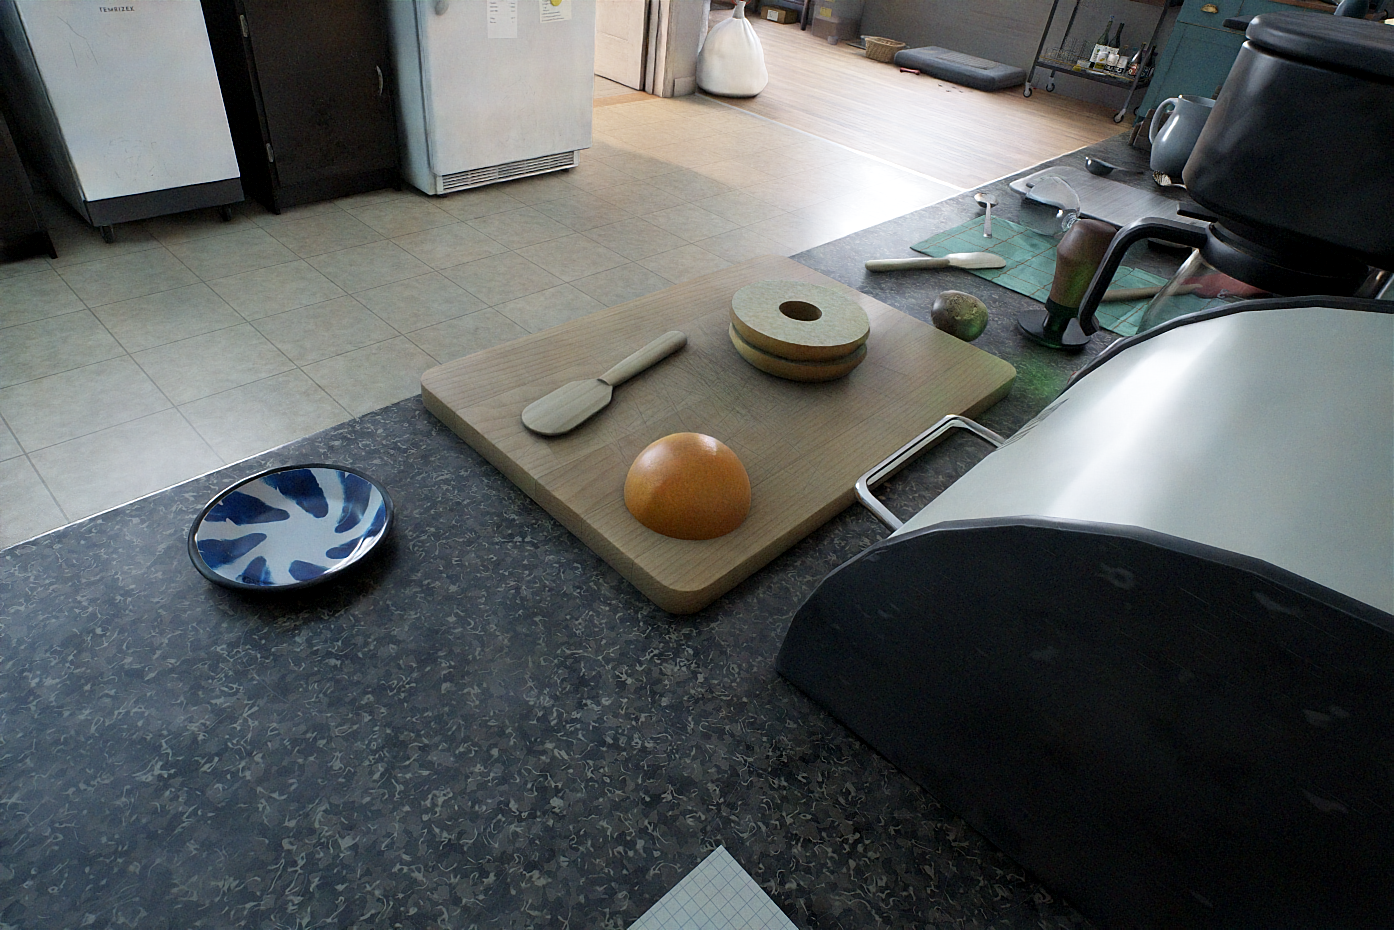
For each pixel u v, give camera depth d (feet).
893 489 1.729
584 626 1.344
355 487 1.505
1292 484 0.890
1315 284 1.596
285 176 9.273
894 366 2.023
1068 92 19.749
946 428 1.620
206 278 8.157
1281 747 0.785
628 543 1.422
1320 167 1.410
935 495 1.728
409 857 1.022
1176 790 0.883
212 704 1.159
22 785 1.040
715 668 1.306
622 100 15.105
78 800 1.033
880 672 1.139
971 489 1.144
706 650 1.332
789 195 11.980
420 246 9.271
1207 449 0.979
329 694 1.192
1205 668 0.807
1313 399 1.069
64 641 1.214
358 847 1.024
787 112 15.713
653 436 1.680
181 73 7.970
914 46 21.901
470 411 1.680
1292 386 1.111
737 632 1.370
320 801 1.065
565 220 10.325
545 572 1.430
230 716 1.147
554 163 11.969
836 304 1.996
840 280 2.547
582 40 10.509
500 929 0.967
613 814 1.095
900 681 1.118
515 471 1.579
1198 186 1.588
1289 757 0.783
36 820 1.008
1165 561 0.794
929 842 1.112
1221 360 1.252
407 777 1.104
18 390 6.425
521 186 11.092
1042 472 1.060
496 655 1.279
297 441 1.637
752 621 1.393
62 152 7.811
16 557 1.327
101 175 7.904
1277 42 1.418
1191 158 1.637
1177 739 0.859
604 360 1.896
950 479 1.779
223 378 6.849
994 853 1.110
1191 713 0.836
